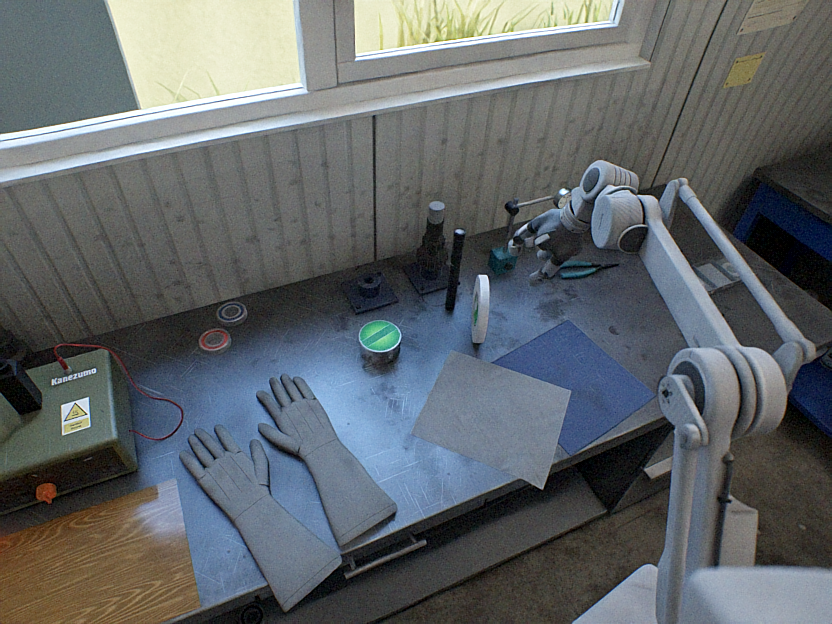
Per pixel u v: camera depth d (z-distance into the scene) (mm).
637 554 1835
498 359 1276
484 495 1054
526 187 1574
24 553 943
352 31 1124
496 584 1762
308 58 1120
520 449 1114
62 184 1039
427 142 1325
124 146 1073
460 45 1247
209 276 1334
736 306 1419
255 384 1211
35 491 968
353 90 1204
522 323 1359
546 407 1185
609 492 1721
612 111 1506
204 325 1329
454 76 1283
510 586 1758
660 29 1376
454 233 1211
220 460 1055
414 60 1225
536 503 1747
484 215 1583
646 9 1368
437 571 1596
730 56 1543
